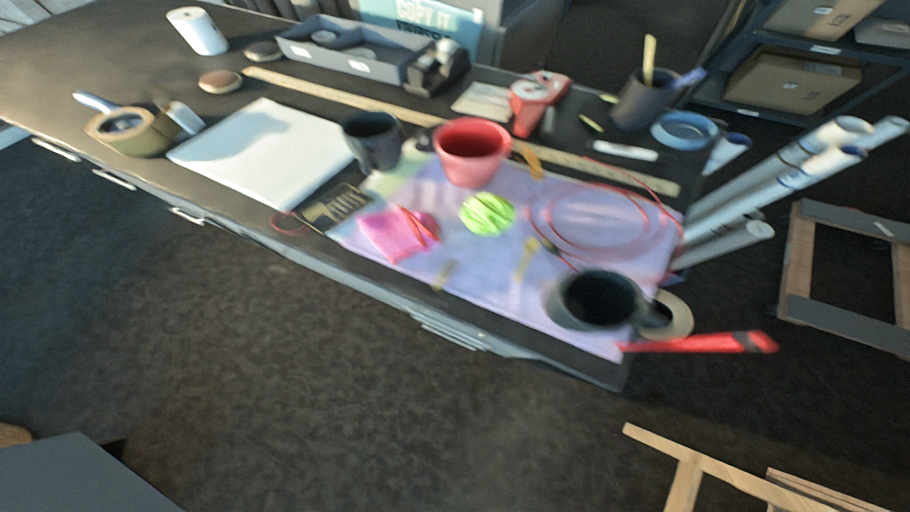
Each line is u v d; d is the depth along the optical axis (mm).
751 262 1377
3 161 1799
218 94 648
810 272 1218
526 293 409
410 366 1183
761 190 620
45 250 1483
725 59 1549
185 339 1253
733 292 1308
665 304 1031
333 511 970
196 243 1486
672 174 511
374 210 485
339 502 981
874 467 999
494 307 401
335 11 1097
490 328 388
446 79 627
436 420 1090
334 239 460
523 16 954
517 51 1077
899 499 958
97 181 1704
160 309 1320
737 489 978
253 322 1283
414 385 1149
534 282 417
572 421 1081
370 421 1093
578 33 2394
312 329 1263
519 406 1107
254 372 1184
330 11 1086
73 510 764
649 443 955
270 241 899
